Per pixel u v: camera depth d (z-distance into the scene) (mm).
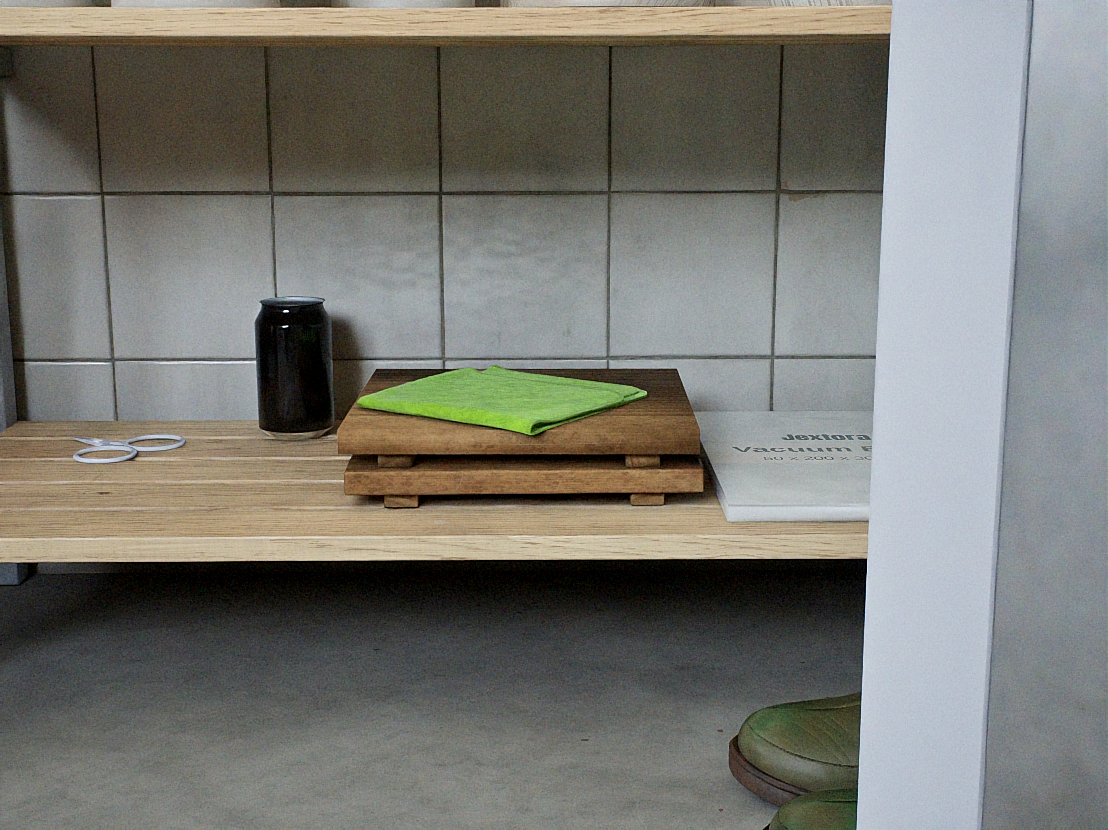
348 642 1304
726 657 1268
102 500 1171
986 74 204
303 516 1126
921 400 218
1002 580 214
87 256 1429
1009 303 207
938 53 208
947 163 210
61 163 1412
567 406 1169
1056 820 214
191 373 1453
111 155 1411
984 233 208
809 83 1400
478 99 1401
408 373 1340
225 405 1460
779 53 1395
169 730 1132
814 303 1441
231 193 1419
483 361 1452
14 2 1060
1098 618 205
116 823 993
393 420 1158
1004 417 210
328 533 1084
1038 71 199
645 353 1451
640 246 1429
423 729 1131
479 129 1407
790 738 998
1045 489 207
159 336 1445
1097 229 197
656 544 1079
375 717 1152
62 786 1044
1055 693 211
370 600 1407
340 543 1078
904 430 220
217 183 1416
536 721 1144
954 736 223
